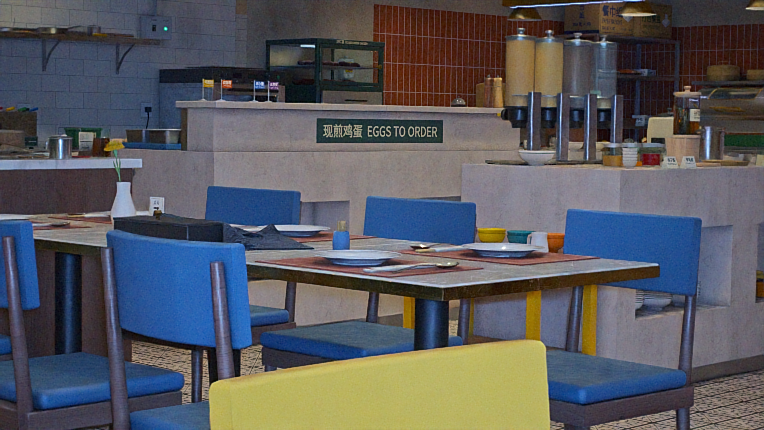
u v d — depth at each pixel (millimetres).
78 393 3235
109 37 8936
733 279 6233
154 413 2956
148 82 9498
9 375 3364
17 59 8819
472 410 1466
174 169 6908
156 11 9463
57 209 4896
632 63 13194
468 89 11672
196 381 4355
